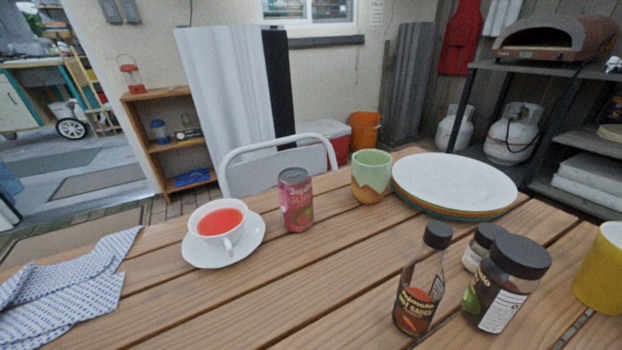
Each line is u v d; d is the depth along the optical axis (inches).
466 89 68.06
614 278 11.25
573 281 13.43
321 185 23.93
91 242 58.10
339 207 20.81
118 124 129.50
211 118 35.27
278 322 12.67
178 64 63.26
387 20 85.54
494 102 83.76
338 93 89.88
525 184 61.47
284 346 11.68
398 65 89.98
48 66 109.20
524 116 70.96
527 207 19.84
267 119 33.58
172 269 15.86
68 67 105.76
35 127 113.43
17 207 72.39
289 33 72.43
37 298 14.28
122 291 14.61
